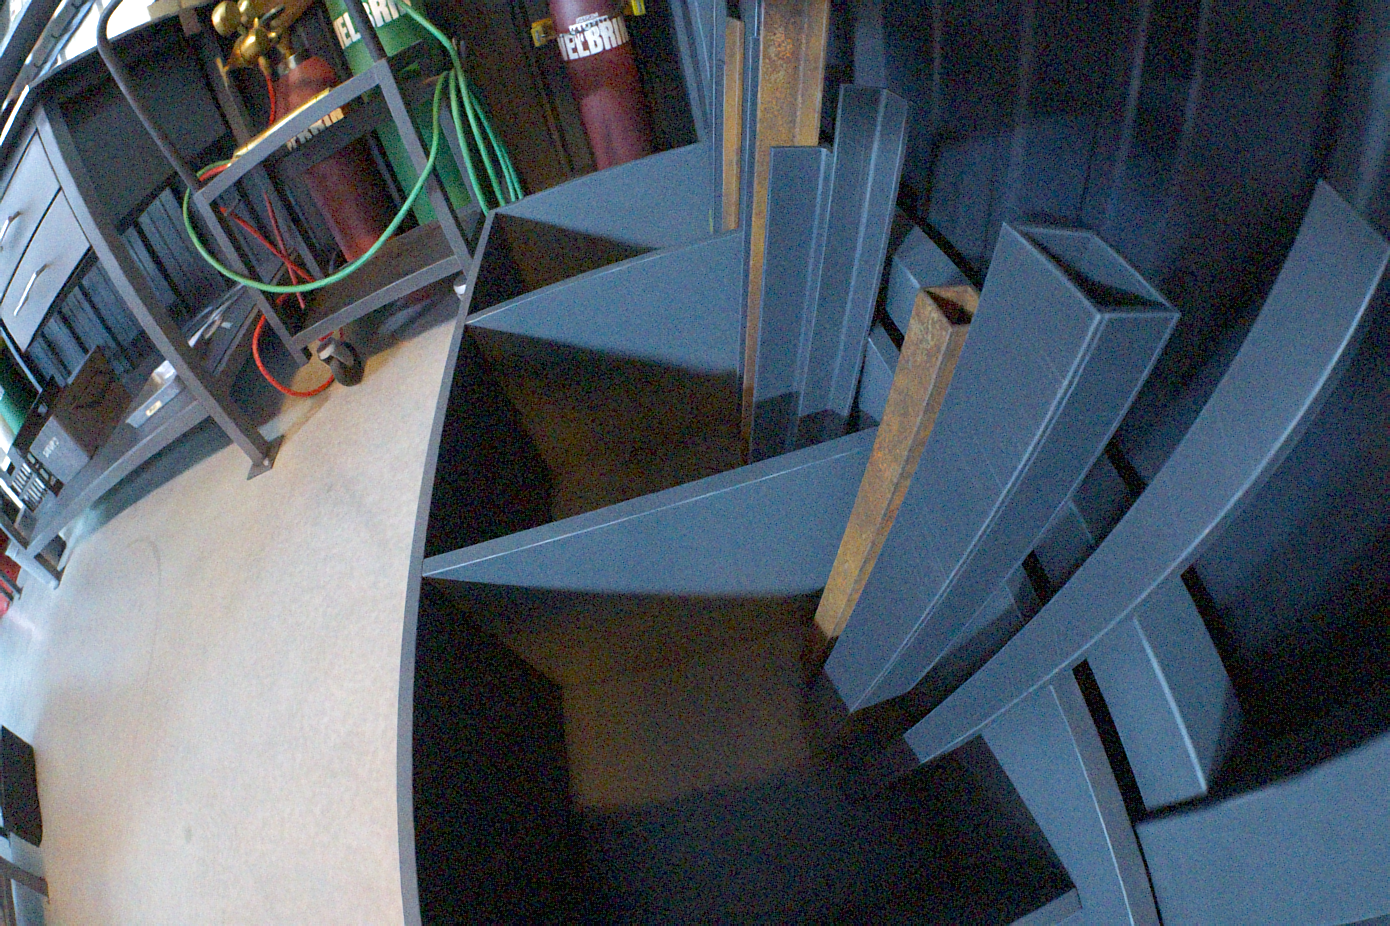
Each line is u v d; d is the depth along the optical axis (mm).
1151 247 139
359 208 858
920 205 306
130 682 554
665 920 324
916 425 203
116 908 246
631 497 579
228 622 612
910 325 195
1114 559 112
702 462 591
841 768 380
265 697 524
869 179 239
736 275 483
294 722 500
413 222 1069
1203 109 93
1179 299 134
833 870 331
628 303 480
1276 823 57
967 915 179
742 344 506
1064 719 154
